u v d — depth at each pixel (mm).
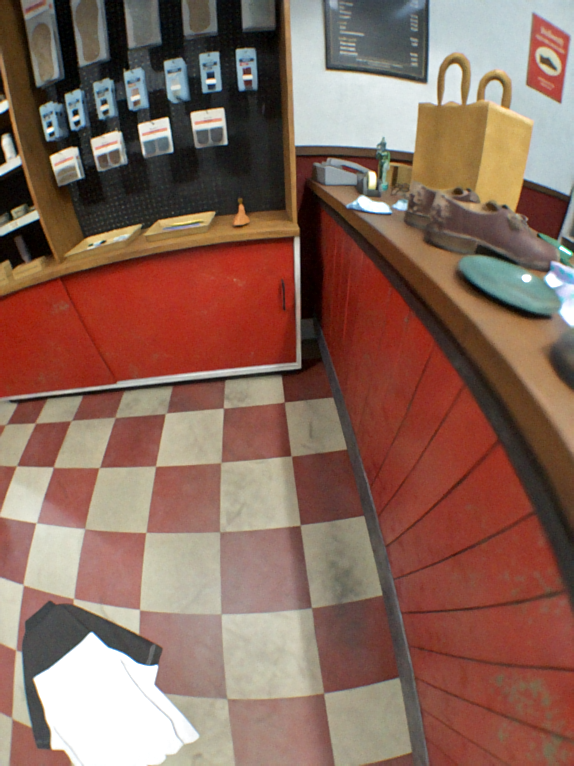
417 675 427
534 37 440
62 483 1060
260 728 464
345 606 757
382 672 586
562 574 157
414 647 472
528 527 227
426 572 460
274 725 474
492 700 187
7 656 456
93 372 1294
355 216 579
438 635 379
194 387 1475
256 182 1044
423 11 482
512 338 242
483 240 384
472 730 191
